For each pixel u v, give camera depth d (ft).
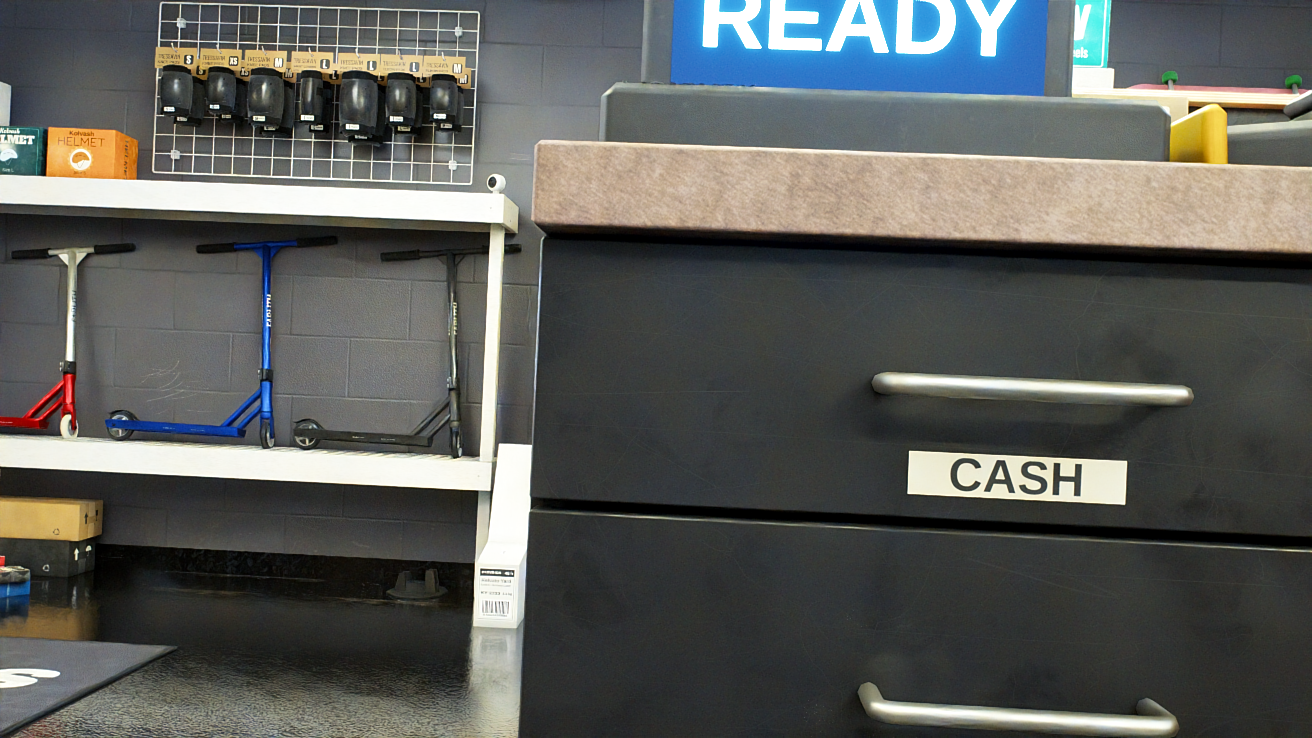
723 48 2.678
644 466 1.948
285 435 15.509
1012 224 1.853
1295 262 1.921
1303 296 1.899
